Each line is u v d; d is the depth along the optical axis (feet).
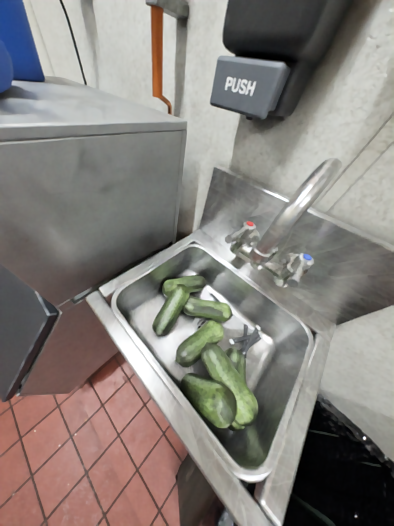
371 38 0.585
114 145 0.818
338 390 1.522
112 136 0.788
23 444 2.337
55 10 1.644
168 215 1.492
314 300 1.177
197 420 0.742
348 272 0.943
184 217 1.850
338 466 1.561
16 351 1.393
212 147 1.208
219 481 0.634
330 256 0.967
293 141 0.874
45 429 2.457
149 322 1.407
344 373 1.382
